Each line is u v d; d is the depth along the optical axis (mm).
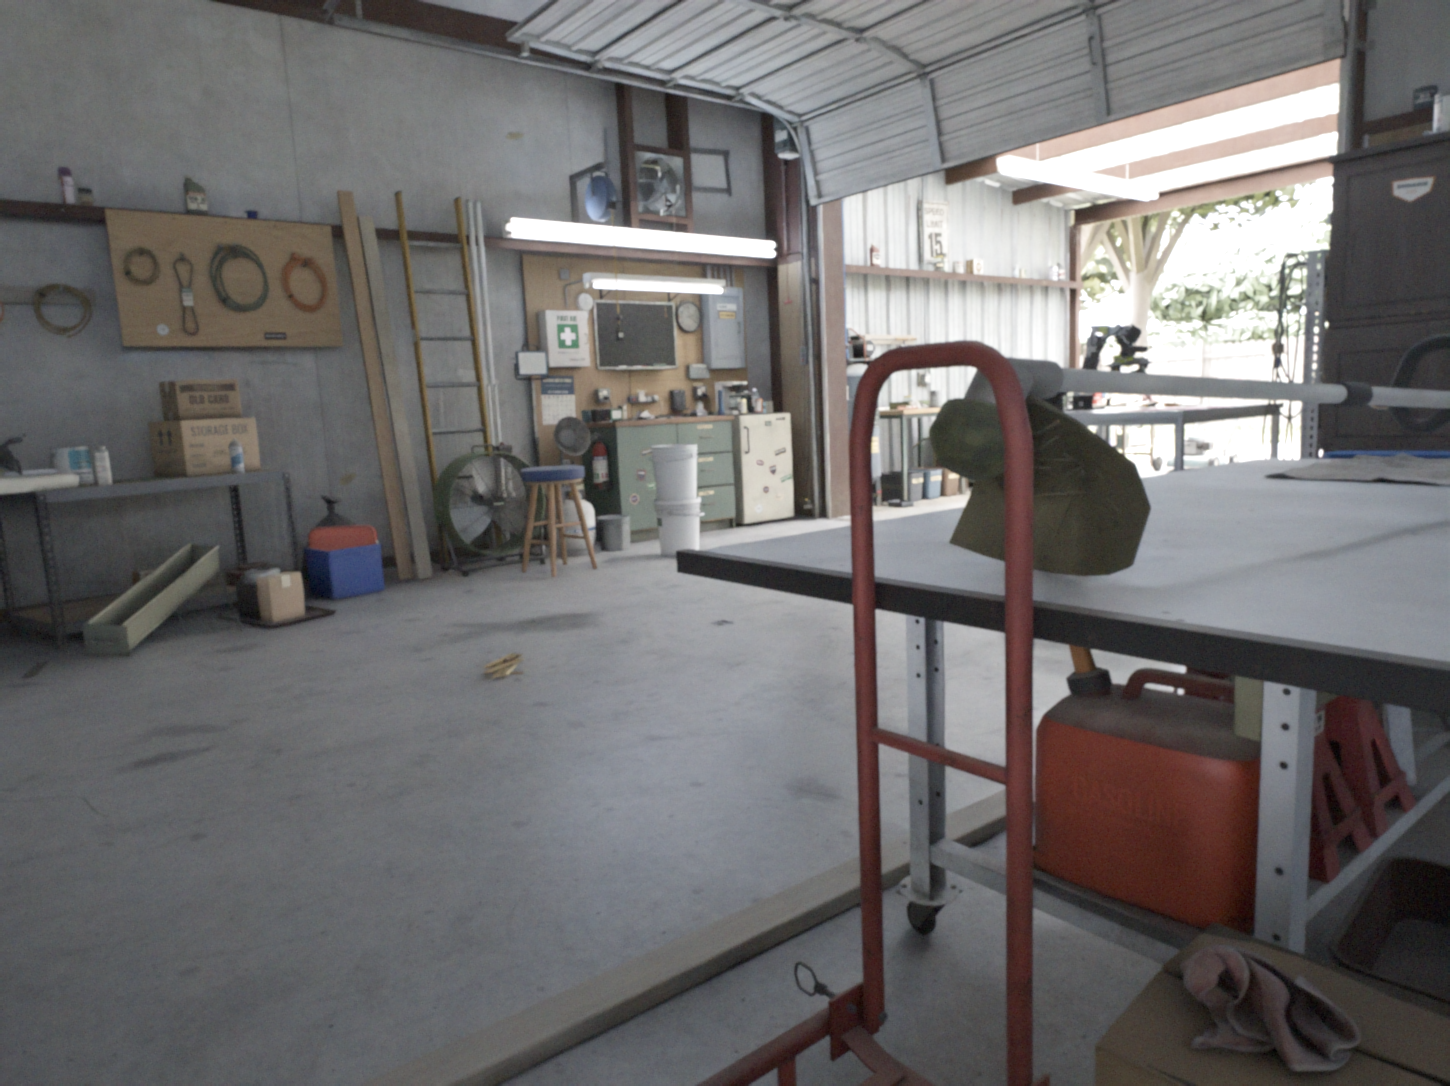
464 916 1857
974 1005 1512
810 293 7607
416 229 6324
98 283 5251
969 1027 1460
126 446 5390
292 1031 1530
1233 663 751
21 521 5124
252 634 4500
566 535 6012
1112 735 1345
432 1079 1348
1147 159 9084
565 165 6953
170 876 2085
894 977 1595
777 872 1971
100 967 1741
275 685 3590
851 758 2579
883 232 9129
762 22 5746
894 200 9180
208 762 2791
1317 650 702
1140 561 1106
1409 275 2762
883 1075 1029
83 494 4417
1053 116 5785
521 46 5833
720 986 1593
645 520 6966
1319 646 709
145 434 5443
